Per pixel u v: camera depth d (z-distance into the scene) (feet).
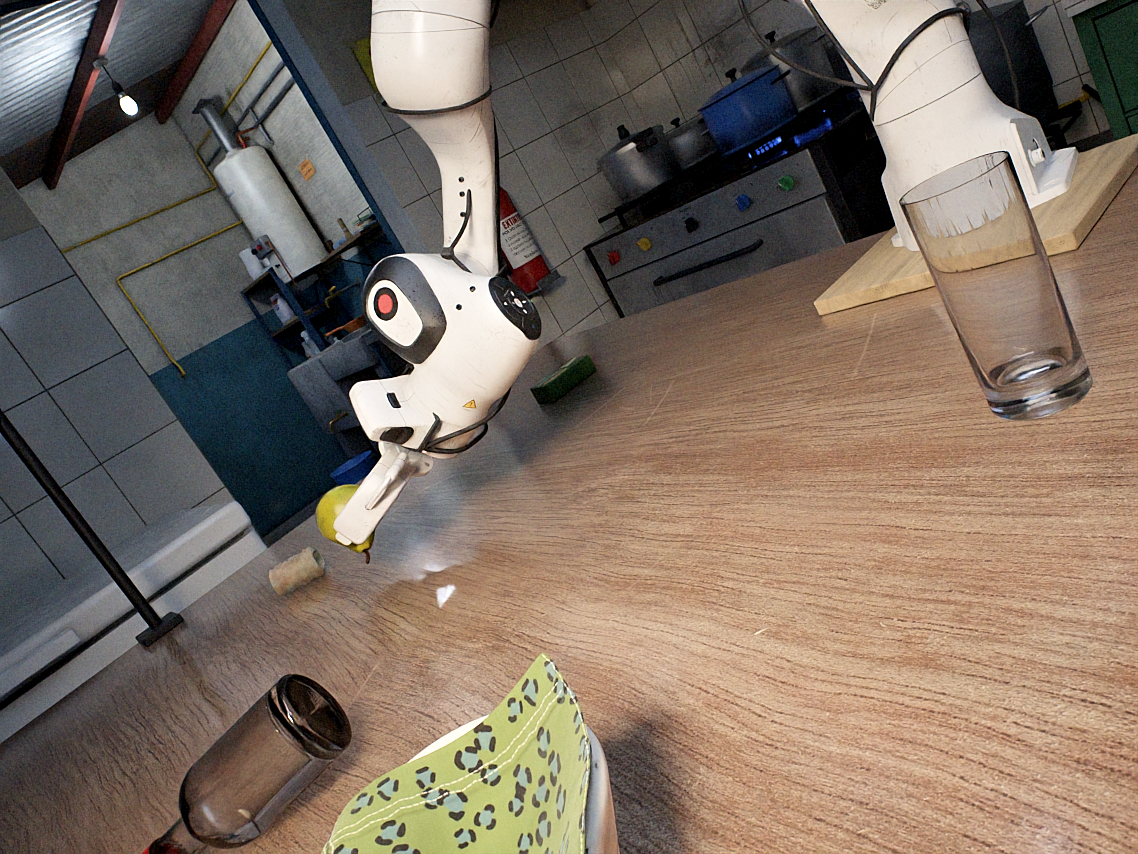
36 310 6.242
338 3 8.137
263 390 19.105
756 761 1.258
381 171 8.185
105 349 6.494
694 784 1.282
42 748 3.280
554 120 9.660
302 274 16.670
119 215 17.702
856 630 1.408
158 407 6.675
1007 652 1.196
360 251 16.620
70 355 6.341
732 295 4.150
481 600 2.347
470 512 3.153
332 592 3.148
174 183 18.475
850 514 1.747
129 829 2.192
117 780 2.553
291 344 19.645
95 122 16.123
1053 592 1.254
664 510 2.252
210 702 2.751
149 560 4.593
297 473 19.346
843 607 1.481
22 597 5.965
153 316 17.863
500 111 9.189
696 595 1.775
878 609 1.427
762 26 8.993
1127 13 5.571
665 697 1.514
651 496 2.386
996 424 1.768
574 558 2.275
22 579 5.978
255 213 16.289
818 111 7.174
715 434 2.563
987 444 1.716
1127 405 1.585
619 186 8.784
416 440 2.684
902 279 2.794
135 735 2.843
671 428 2.825
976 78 2.708
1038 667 1.144
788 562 1.705
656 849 1.205
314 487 19.551
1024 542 1.388
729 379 2.977
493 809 1.193
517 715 1.213
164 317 17.996
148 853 1.785
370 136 8.158
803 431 2.246
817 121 8.285
